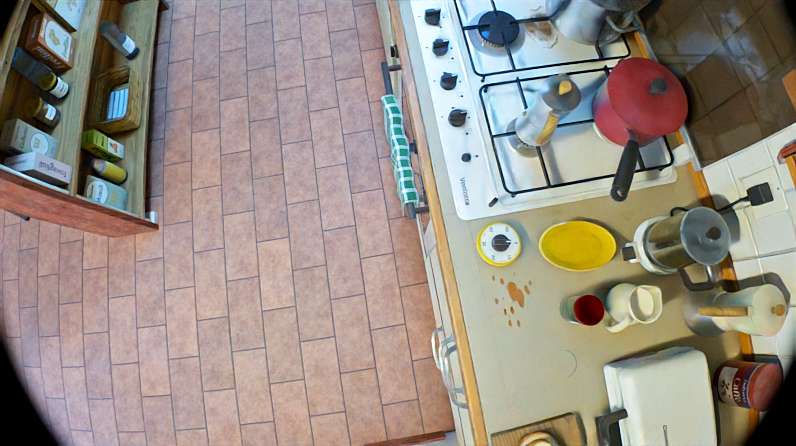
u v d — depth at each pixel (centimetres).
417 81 83.2
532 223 74.2
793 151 44.8
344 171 172.6
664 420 55.0
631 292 60.9
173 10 200.7
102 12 171.4
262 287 158.5
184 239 164.5
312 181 171.4
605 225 73.9
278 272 160.2
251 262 161.5
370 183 170.9
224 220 166.8
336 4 199.0
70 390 145.1
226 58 190.5
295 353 151.1
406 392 146.6
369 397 146.2
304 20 196.3
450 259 72.4
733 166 65.4
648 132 65.2
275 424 143.5
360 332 153.2
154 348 151.3
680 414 55.1
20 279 158.9
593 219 74.2
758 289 52.8
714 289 65.4
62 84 123.2
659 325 68.2
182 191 170.7
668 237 62.1
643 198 75.3
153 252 162.9
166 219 167.1
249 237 164.5
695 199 75.1
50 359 148.6
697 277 70.6
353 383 147.8
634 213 74.4
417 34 86.7
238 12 198.8
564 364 66.8
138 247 163.5
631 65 68.6
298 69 187.8
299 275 159.8
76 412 142.4
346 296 157.4
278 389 147.1
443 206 75.3
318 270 160.3
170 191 170.8
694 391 56.1
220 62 189.9
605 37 77.0
